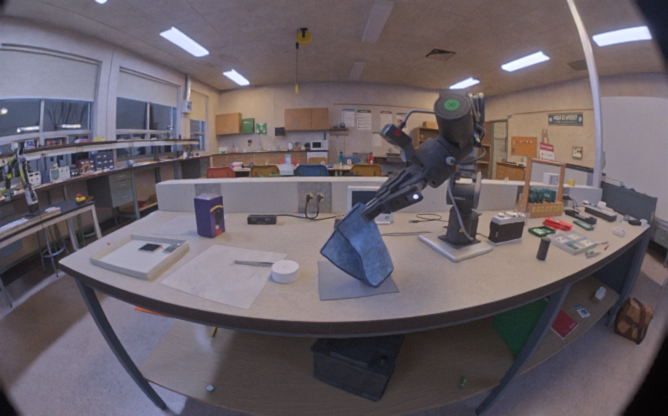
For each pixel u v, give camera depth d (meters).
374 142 6.562
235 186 0.824
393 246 0.547
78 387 0.364
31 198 0.636
